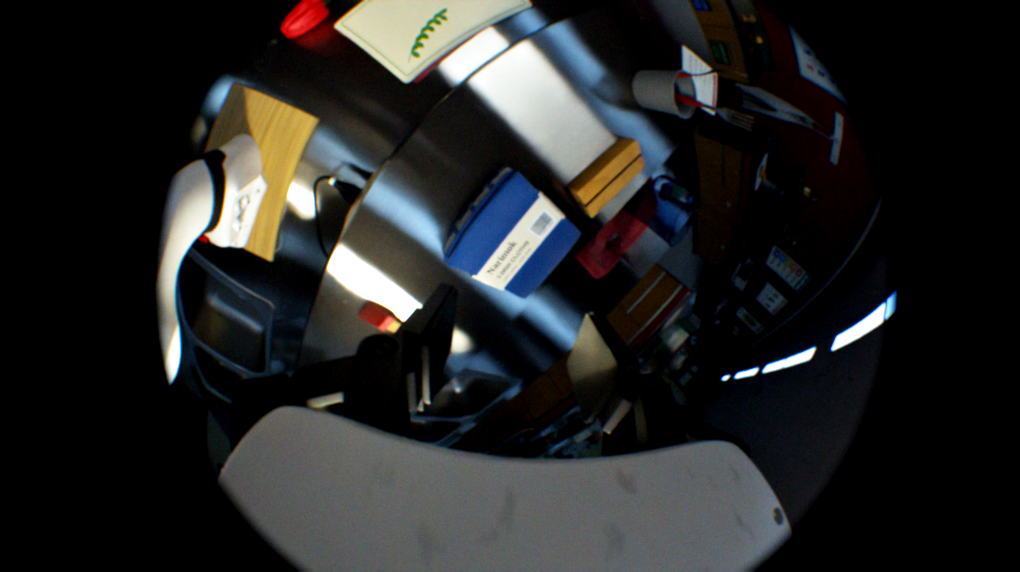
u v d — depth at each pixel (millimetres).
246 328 371
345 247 241
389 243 272
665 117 333
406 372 50
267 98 101
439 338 69
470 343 467
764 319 3138
